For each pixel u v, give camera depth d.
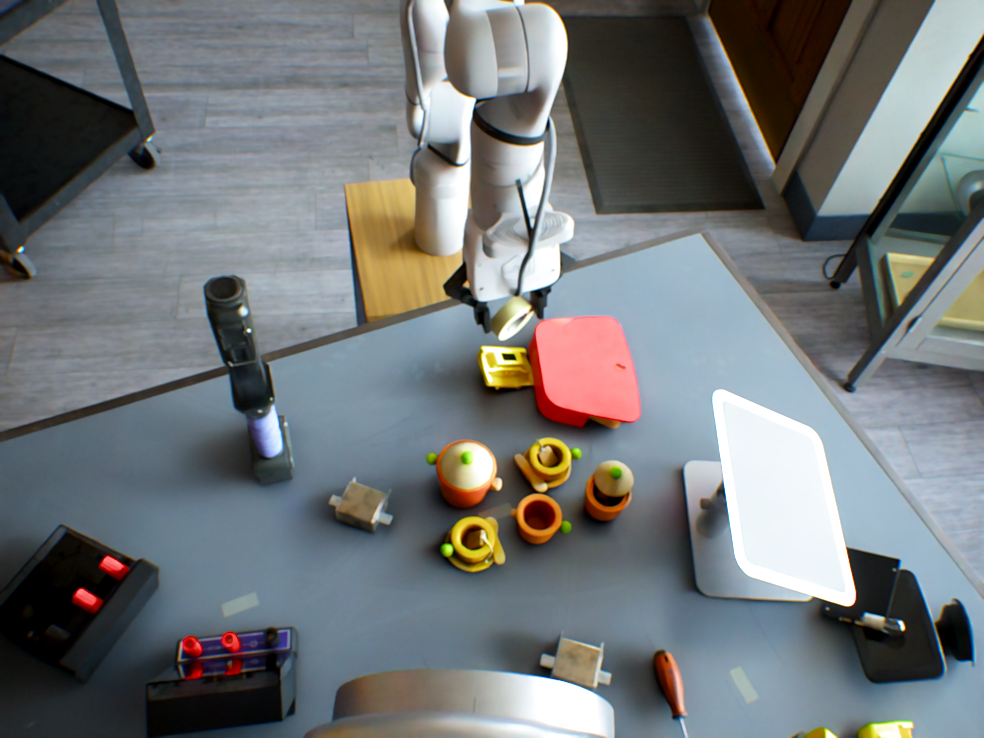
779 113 2.732
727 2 3.076
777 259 2.566
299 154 2.663
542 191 0.785
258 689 0.812
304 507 1.059
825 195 2.476
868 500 1.128
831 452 1.167
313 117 2.768
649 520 1.086
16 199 2.202
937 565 1.082
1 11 1.884
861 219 2.560
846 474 1.148
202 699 0.804
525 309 0.972
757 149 2.853
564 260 0.938
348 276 2.395
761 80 2.844
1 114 2.380
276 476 1.063
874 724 0.936
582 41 3.115
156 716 0.796
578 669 0.942
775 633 1.014
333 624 0.979
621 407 1.148
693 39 3.185
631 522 1.082
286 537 1.034
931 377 2.352
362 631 0.977
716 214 2.657
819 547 0.992
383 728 0.611
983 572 2.026
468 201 1.620
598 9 3.253
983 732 0.967
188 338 2.231
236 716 0.805
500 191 0.797
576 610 1.011
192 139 2.664
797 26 2.604
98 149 2.332
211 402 1.134
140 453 1.083
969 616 1.046
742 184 2.737
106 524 1.026
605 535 1.069
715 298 1.311
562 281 1.306
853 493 1.132
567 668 0.942
